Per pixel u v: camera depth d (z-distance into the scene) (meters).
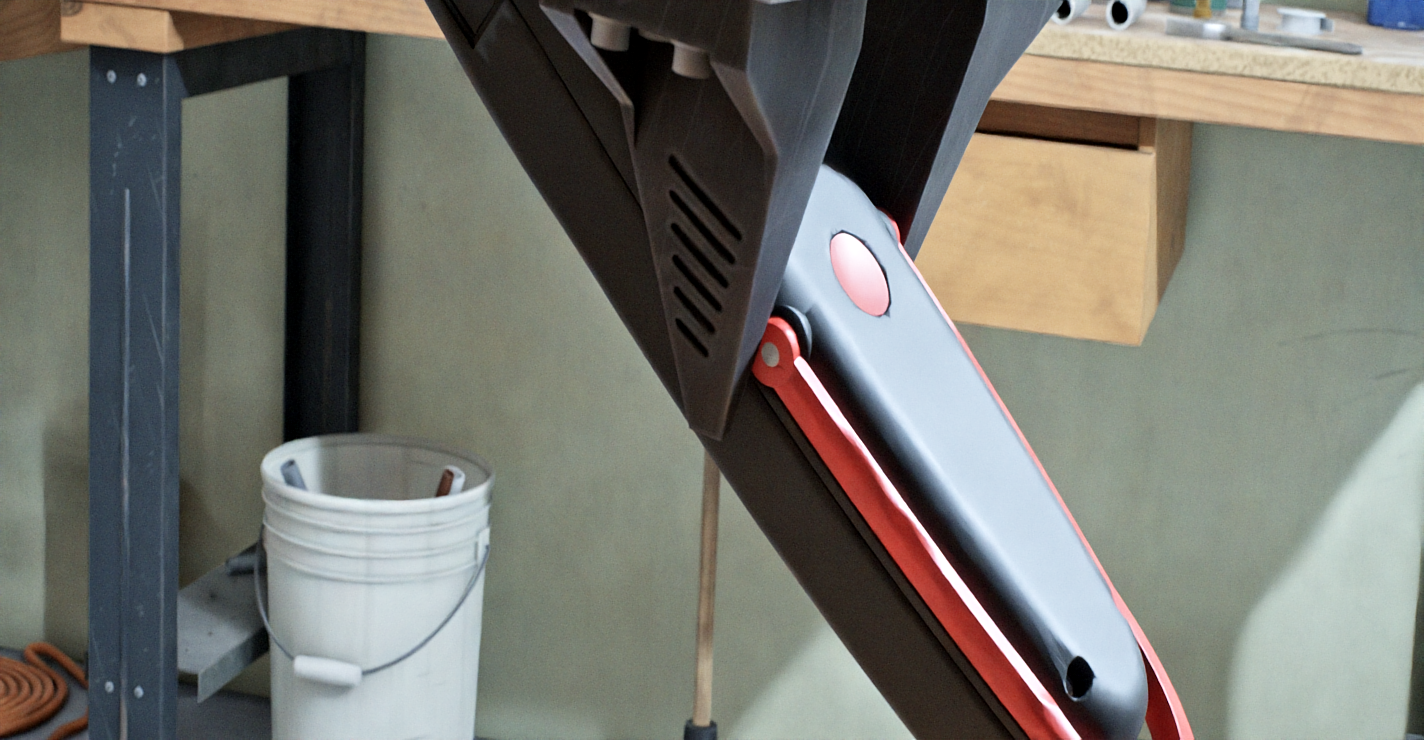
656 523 3.273
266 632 3.053
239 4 2.661
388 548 2.886
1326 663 3.045
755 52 0.327
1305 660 3.051
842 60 0.354
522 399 3.303
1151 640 3.103
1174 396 3.052
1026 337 3.095
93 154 2.777
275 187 3.364
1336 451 3.005
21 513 3.552
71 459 3.515
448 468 2.942
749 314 0.364
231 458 3.441
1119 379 3.069
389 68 3.292
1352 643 3.032
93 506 2.841
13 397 3.528
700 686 3.103
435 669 2.948
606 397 3.268
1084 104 2.416
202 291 3.418
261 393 3.414
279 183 3.361
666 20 0.331
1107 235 2.441
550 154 0.386
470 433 3.332
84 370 3.489
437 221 3.302
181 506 3.475
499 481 3.329
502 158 3.263
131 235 2.778
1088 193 2.441
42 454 3.528
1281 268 2.994
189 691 3.479
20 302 3.503
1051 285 2.464
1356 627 3.028
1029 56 2.426
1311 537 3.028
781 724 3.262
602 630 3.317
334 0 2.629
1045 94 2.426
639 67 0.358
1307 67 2.350
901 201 0.412
